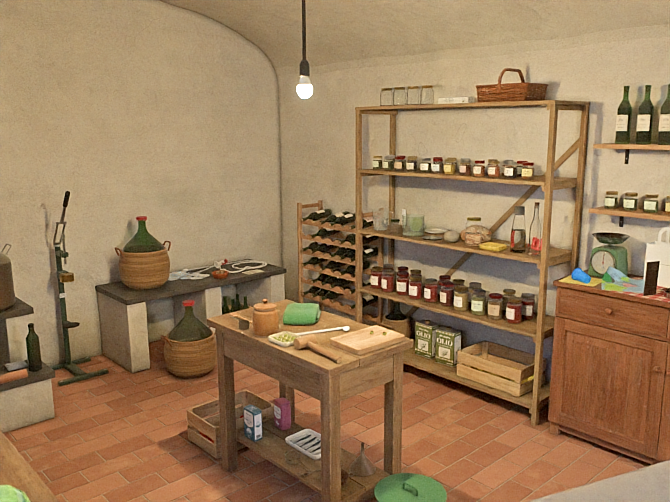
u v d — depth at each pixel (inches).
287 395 133.22
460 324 175.03
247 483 121.36
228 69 205.99
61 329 180.87
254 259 224.10
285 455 115.41
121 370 177.63
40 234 173.28
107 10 177.01
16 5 161.28
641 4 124.42
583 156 140.91
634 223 136.14
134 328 173.62
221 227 212.81
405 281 172.05
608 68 135.66
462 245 153.94
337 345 104.76
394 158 183.77
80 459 130.32
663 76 127.82
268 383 168.18
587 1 130.31
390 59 179.14
